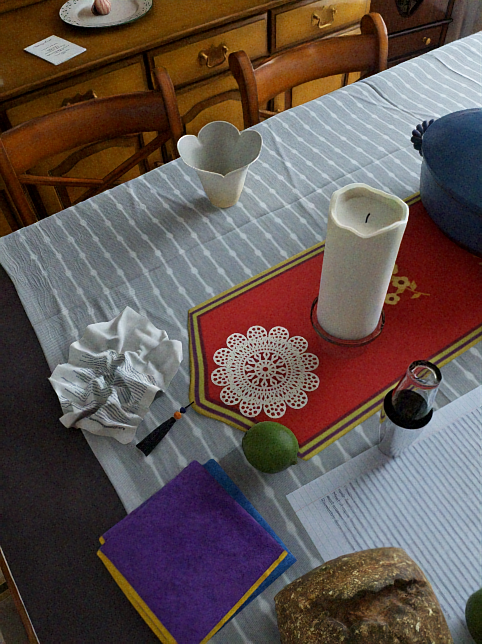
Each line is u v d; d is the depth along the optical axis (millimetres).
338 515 632
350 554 558
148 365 757
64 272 892
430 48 2226
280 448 628
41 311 841
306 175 1029
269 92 1230
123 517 640
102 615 575
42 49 1369
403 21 2061
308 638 495
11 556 615
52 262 908
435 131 886
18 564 610
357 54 1283
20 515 645
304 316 817
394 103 1177
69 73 1312
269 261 892
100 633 564
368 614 494
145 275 882
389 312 816
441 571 589
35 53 1357
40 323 827
